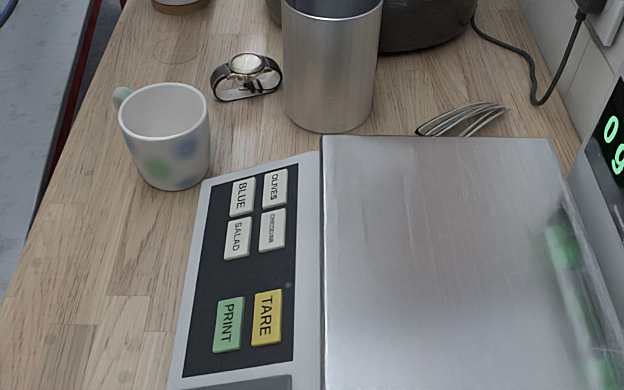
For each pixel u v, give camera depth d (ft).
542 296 1.322
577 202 1.573
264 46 2.548
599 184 1.444
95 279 1.736
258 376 1.321
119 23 2.672
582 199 1.543
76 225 1.873
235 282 1.524
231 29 2.637
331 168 1.588
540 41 2.547
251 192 1.706
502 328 1.267
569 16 2.248
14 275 1.740
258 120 2.220
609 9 1.861
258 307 1.430
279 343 1.354
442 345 1.240
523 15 2.752
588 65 2.093
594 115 2.050
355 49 1.902
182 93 1.955
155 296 1.700
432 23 2.370
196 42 2.566
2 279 1.870
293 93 2.097
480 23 2.697
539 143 1.664
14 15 2.948
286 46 1.983
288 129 2.187
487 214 1.485
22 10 2.981
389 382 1.184
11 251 1.946
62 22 2.898
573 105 2.221
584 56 2.125
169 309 1.672
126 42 2.567
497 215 1.483
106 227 1.869
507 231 1.448
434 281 1.349
